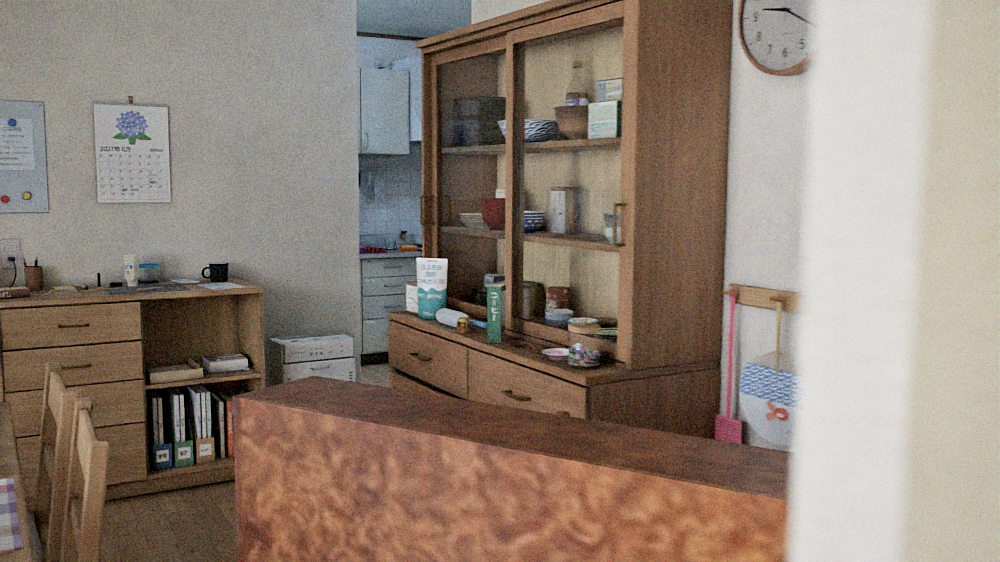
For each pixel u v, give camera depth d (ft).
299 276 15.280
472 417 4.495
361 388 5.104
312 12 14.946
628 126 7.608
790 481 3.564
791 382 7.453
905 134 1.366
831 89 1.480
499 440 4.099
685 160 7.825
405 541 4.344
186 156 14.143
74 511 6.725
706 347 8.176
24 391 11.996
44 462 8.372
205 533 11.652
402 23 21.791
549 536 3.910
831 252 1.496
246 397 4.878
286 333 15.262
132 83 13.635
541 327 8.960
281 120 14.858
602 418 7.633
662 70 7.594
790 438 7.494
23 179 12.995
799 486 1.582
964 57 1.279
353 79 15.427
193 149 14.186
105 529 11.763
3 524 5.578
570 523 3.848
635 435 4.196
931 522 1.362
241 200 14.651
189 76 14.047
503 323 9.104
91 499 5.822
